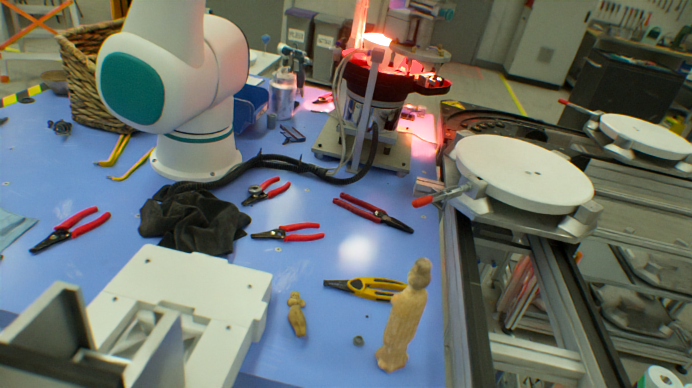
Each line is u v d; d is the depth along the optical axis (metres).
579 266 1.832
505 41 6.315
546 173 0.998
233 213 0.928
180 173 1.075
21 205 0.893
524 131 1.748
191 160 1.068
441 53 1.018
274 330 0.743
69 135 1.168
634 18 5.809
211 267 0.761
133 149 1.166
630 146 1.473
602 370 0.692
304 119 1.550
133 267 0.727
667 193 1.559
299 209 1.066
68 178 1.003
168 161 1.076
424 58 0.992
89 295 0.733
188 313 0.689
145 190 1.018
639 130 1.568
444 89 1.237
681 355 1.898
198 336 0.659
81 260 0.796
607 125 1.556
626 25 5.957
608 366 0.701
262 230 0.970
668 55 5.787
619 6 5.761
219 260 0.780
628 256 1.892
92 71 1.116
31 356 0.388
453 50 6.452
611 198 1.938
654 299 2.120
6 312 0.679
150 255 0.758
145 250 0.767
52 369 0.382
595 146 1.740
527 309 1.947
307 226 1.001
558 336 0.853
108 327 0.620
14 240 0.806
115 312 0.644
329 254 0.941
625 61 3.475
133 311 0.666
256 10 4.504
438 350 0.769
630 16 5.844
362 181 1.242
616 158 1.495
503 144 1.106
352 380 0.687
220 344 0.631
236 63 1.026
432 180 1.226
